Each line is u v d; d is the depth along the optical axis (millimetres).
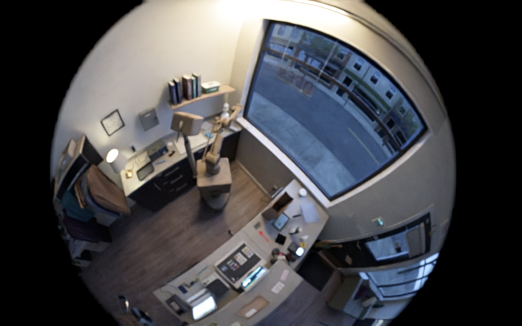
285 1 281
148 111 888
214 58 983
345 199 1120
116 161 731
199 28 543
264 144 1627
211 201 1794
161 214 1688
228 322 469
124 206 1001
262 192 2357
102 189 653
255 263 912
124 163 844
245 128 1726
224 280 826
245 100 1559
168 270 1260
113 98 478
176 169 1388
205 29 588
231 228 1903
